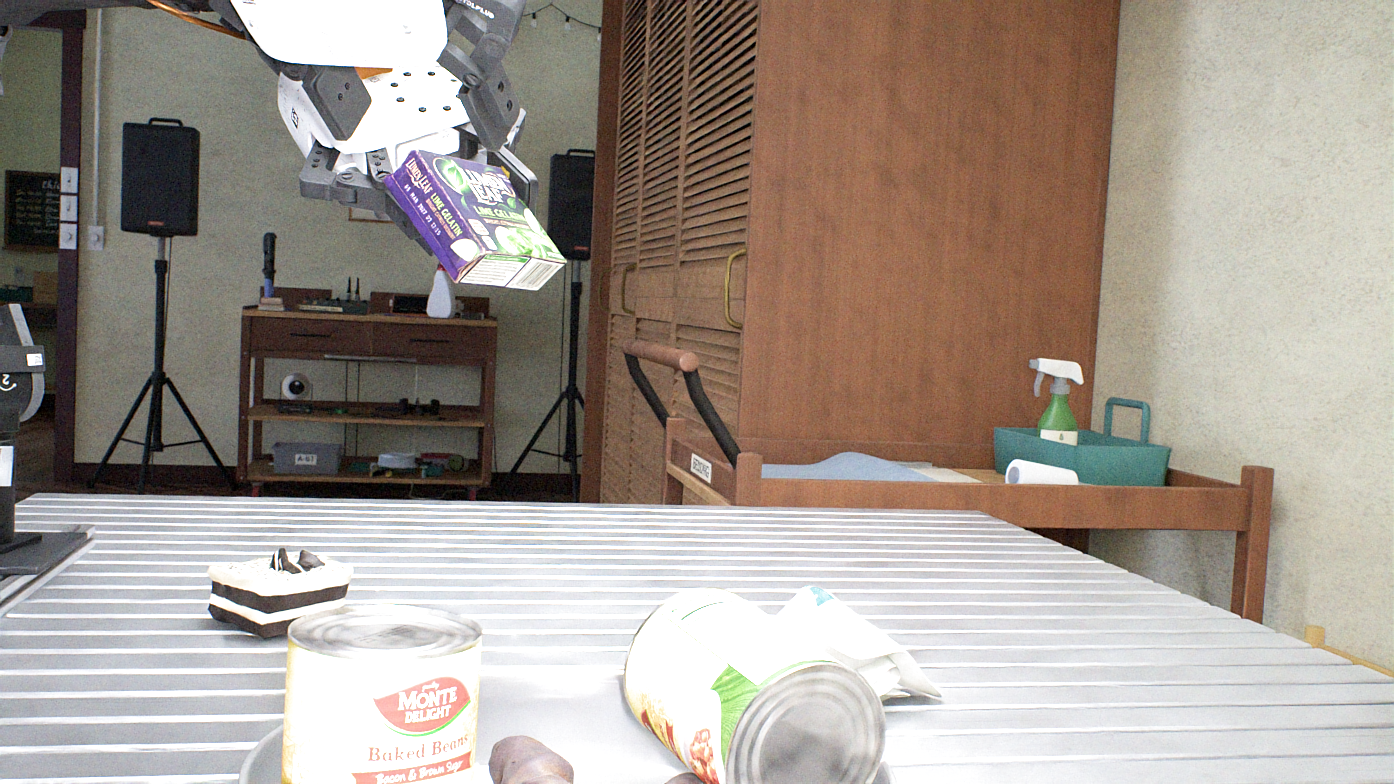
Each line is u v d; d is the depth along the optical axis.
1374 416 1.885
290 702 0.505
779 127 2.492
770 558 1.253
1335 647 1.946
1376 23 1.910
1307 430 2.025
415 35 0.571
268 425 6.369
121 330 6.199
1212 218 2.289
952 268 2.585
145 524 1.266
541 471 6.662
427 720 0.498
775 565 1.216
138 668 0.797
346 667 0.489
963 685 0.856
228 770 0.639
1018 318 2.622
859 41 2.512
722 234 2.853
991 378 2.619
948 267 2.583
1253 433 2.155
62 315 6.126
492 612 0.982
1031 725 0.774
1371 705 0.853
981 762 0.712
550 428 6.656
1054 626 1.029
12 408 0.993
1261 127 2.164
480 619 0.959
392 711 0.491
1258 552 2.023
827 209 2.523
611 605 1.024
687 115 3.222
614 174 4.811
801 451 2.438
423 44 0.575
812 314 2.532
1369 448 1.892
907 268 2.566
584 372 6.671
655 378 3.745
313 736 0.495
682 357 1.817
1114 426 2.585
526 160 6.533
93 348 6.179
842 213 2.530
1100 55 2.618
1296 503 2.044
